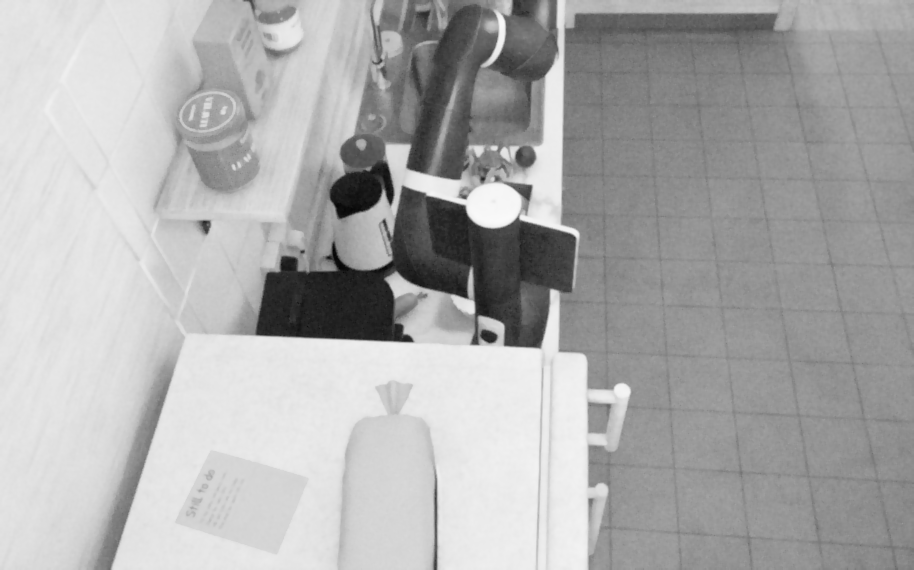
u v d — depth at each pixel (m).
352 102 2.307
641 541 2.452
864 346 2.768
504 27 1.491
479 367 1.179
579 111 3.505
